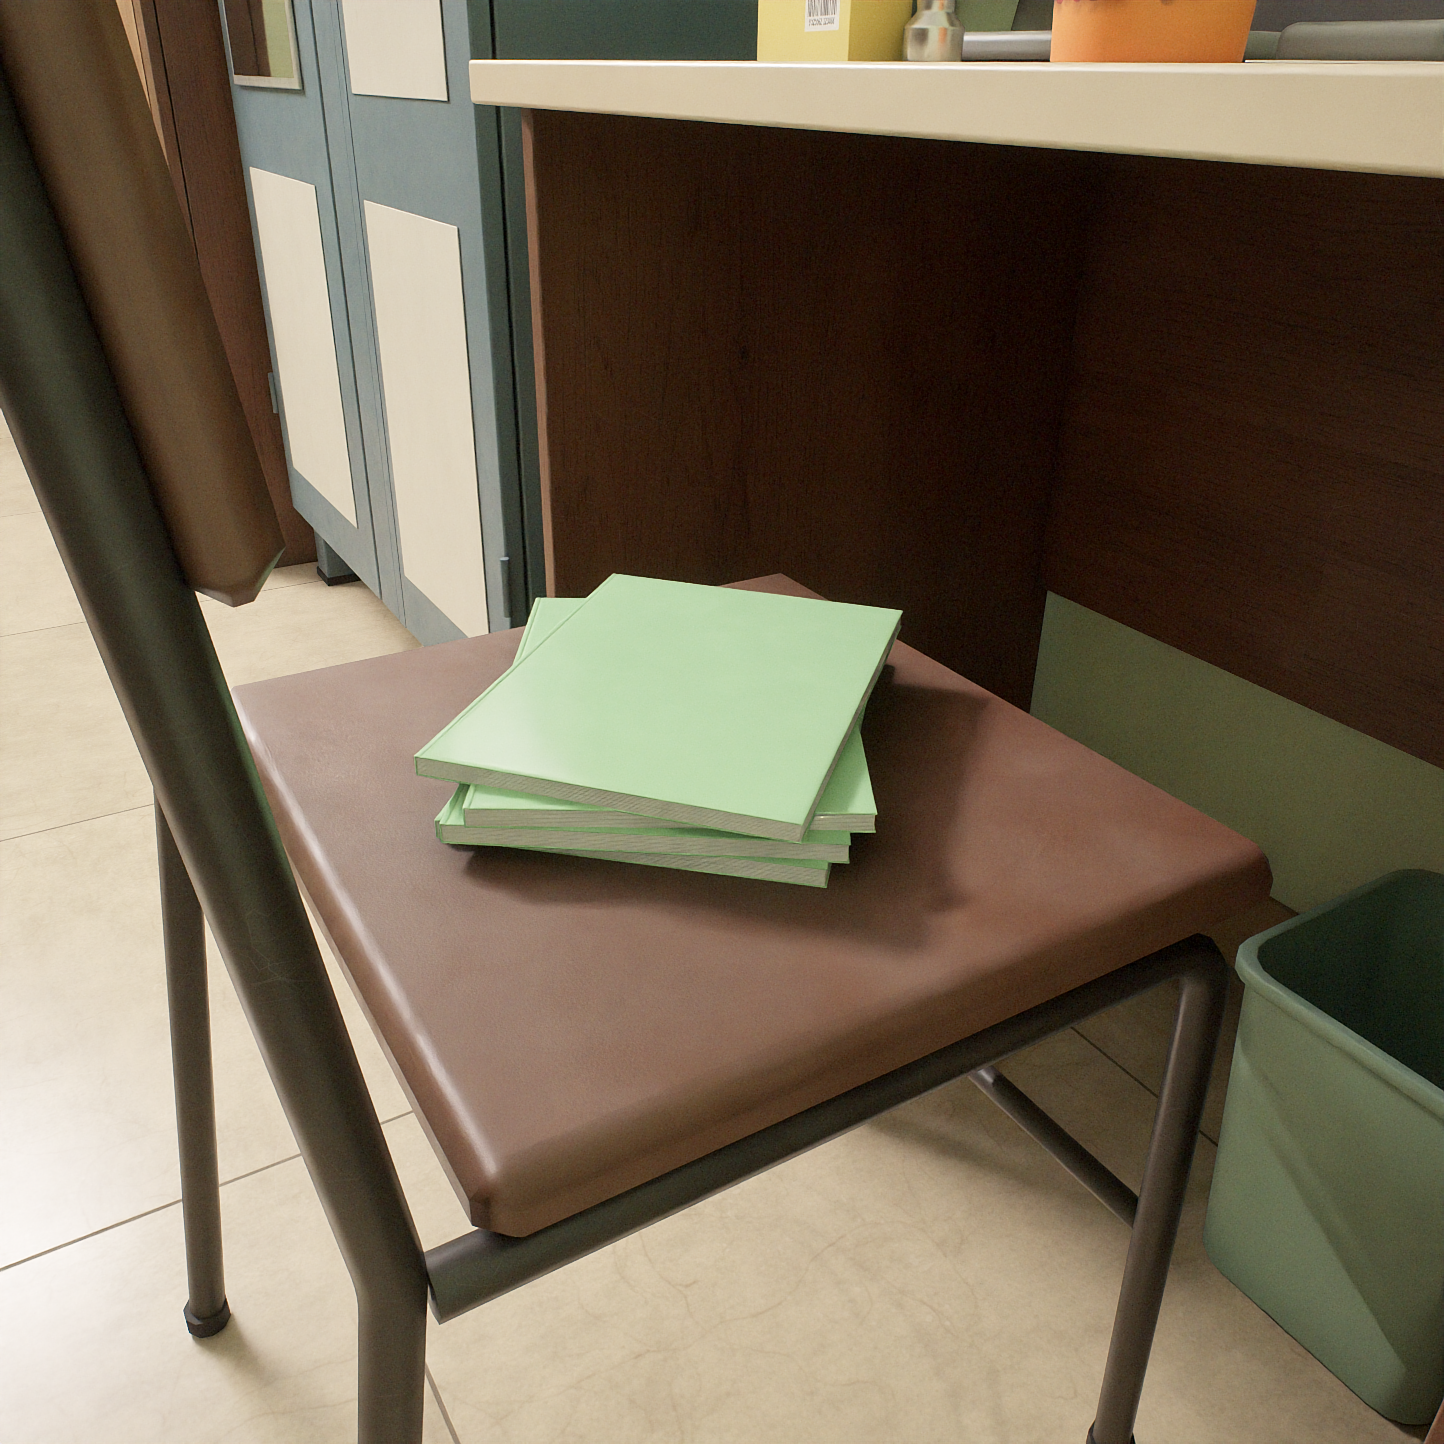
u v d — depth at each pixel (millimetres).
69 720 1583
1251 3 410
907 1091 468
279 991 306
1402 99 307
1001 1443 764
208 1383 791
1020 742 622
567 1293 853
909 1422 775
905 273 993
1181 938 518
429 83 1077
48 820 1374
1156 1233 647
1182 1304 852
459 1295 386
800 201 919
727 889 507
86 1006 1105
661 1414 777
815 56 588
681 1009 441
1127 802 572
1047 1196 933
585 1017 437
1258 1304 845
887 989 453
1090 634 1245
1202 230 978
